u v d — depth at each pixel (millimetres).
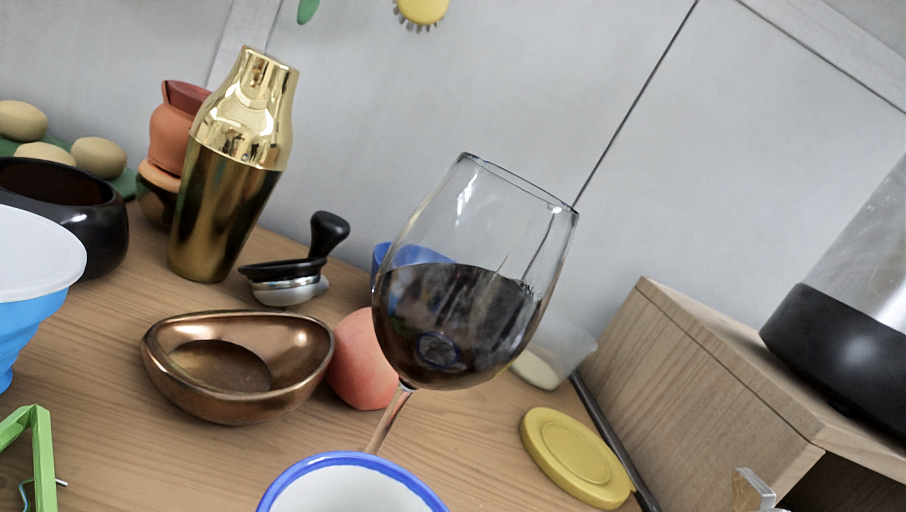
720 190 661
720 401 458
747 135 637
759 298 725
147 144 598
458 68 587
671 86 609
